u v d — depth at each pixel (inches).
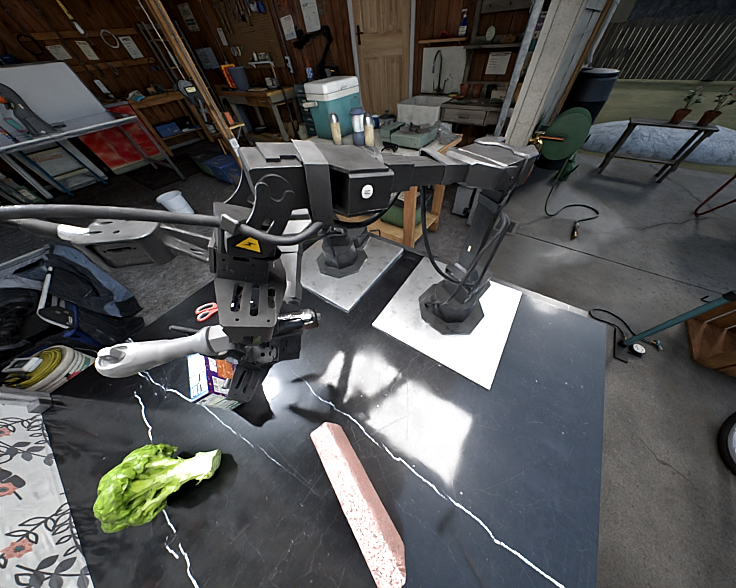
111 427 20.18
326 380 21.91
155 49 156.36
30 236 106.10
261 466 17.68
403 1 80.60
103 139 142.82
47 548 14.01
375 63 100.61
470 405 19.64
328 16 97.76
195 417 20.36
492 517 15.00
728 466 36.45
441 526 14.89
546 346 22.67
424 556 14.06
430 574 13.55
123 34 142.64
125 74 150.69
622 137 102.31
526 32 45.87
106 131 142.39
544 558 13.65
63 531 15.23
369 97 113.37
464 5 72.82
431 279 28.93
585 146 130.03
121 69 148.45
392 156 7.98
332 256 28.97
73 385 23.08
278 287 8.66
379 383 21.41
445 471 16.79
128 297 73.49
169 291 74.38
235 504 16.25
